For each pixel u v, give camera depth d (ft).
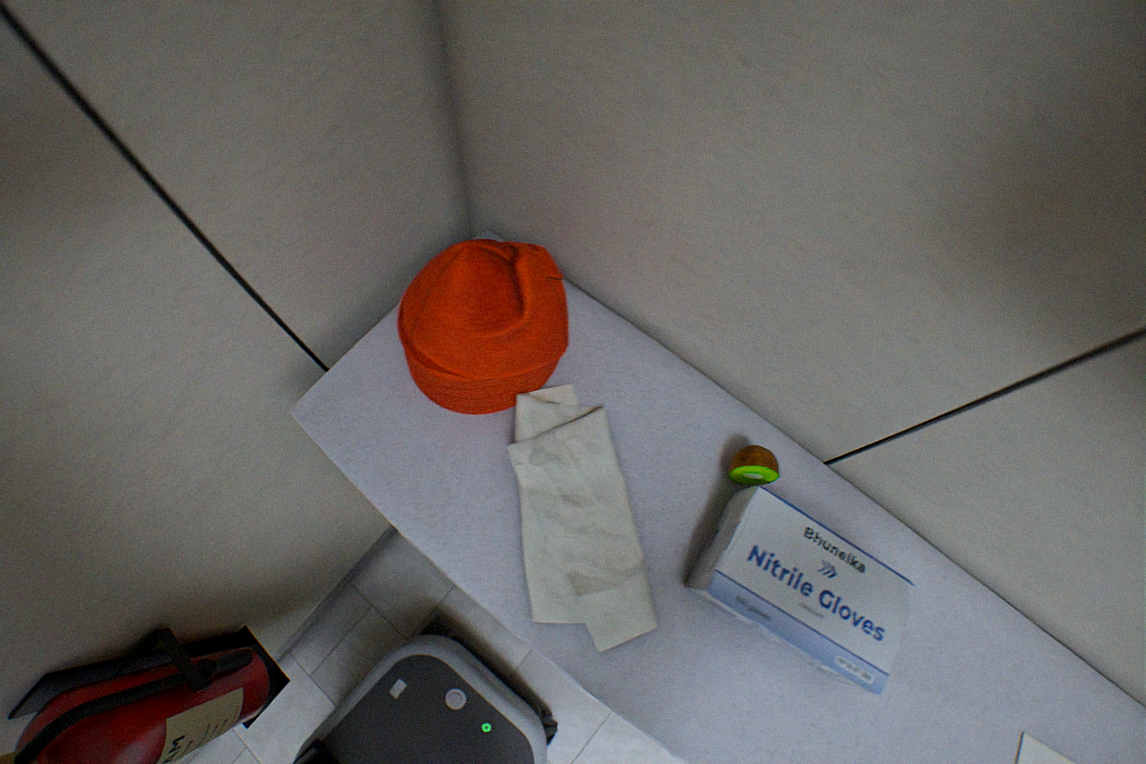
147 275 0.918
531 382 1.543
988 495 1.061
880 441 1.284
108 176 0.720
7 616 0.948
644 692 1.187
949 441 1.049
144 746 1.250
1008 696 1.139
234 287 1.182
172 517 1.431
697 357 1.659
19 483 0.844
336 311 1.664
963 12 0.471
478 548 1.377
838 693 1.175
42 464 0.883
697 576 1.276
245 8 0.745
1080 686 1.136
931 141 0.628
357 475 1.460
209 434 1.404
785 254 1.047
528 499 1.390
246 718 1.953
